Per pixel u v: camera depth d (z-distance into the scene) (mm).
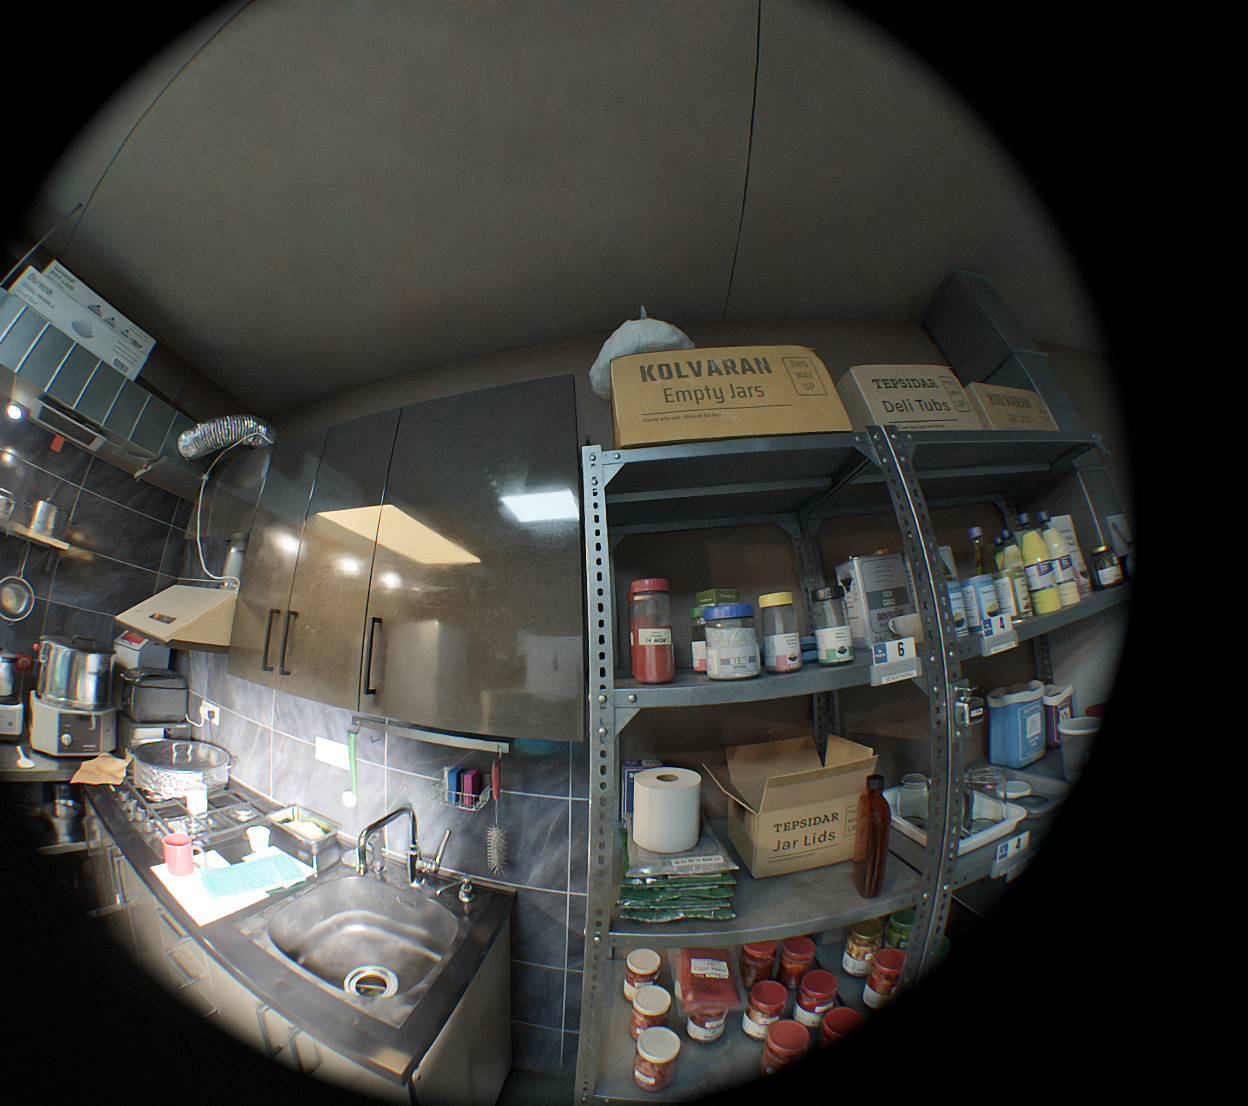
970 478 579
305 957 433
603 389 809
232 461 1199
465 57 455
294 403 1713
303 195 736
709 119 563
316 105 498
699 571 938
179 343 1161
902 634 530
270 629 807
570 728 586
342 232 886
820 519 862
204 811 708
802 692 413
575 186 800
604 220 899
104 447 851
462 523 793
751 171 672
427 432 922
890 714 642
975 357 728
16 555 668
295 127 537
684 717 815
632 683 548
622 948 592
